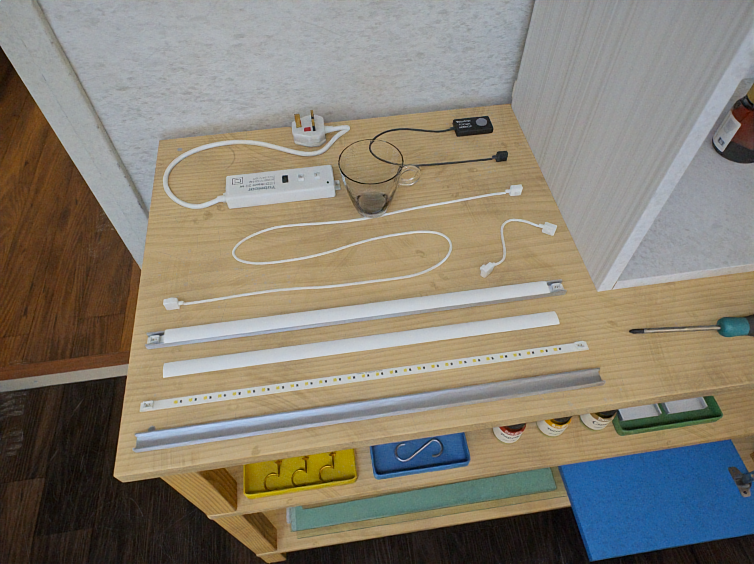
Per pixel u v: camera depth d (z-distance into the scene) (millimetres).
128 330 1555
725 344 608
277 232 715
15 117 2132
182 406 575
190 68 763
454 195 749
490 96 877
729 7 395
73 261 1706
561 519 1243
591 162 626
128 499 1283
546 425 821
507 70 842
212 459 541
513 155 795
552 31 683
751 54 396
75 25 693
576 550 1205
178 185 769
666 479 1148
